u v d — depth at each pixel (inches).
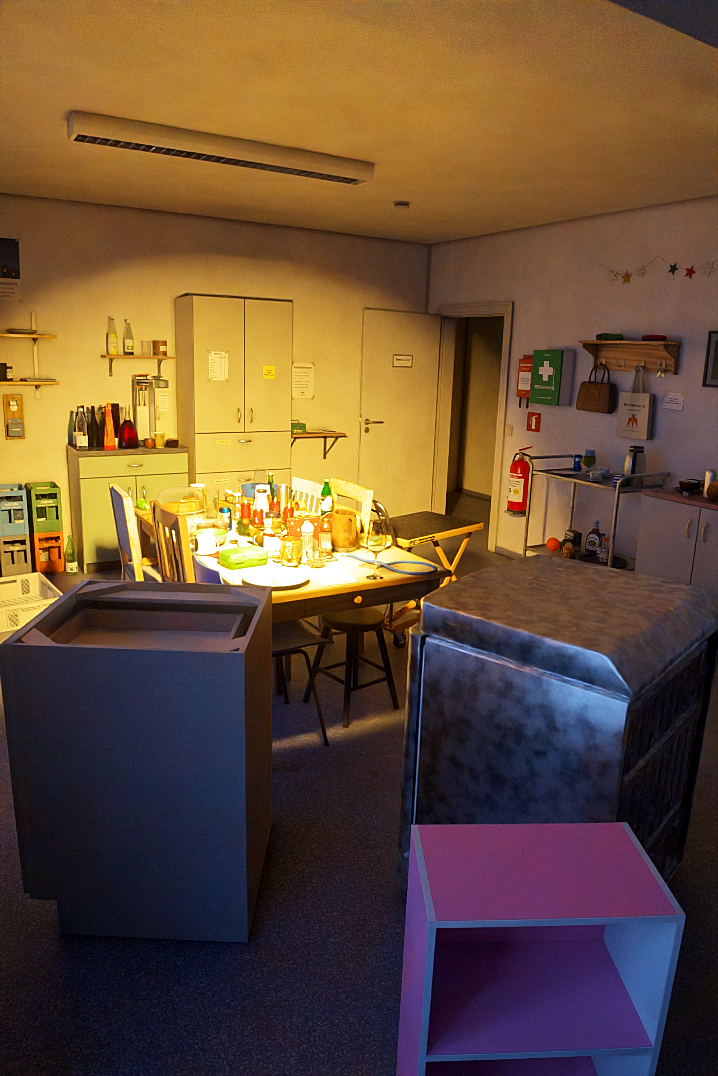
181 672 72.88
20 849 78.17
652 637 71.90
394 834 100.16
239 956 78.44
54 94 116.40
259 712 85.22
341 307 252.78
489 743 74.52
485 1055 44.99
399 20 70.47
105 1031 68.60
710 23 71.61
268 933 81.85
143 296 218.61
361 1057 67.12
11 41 95.59
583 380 210.55
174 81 110.08
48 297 205.39
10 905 84.08
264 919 83.92
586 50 75.49
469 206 196.08
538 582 85.97
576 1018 47.68
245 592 91.48
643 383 191.27
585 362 209.27
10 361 203.97
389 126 129.60
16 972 74.78
